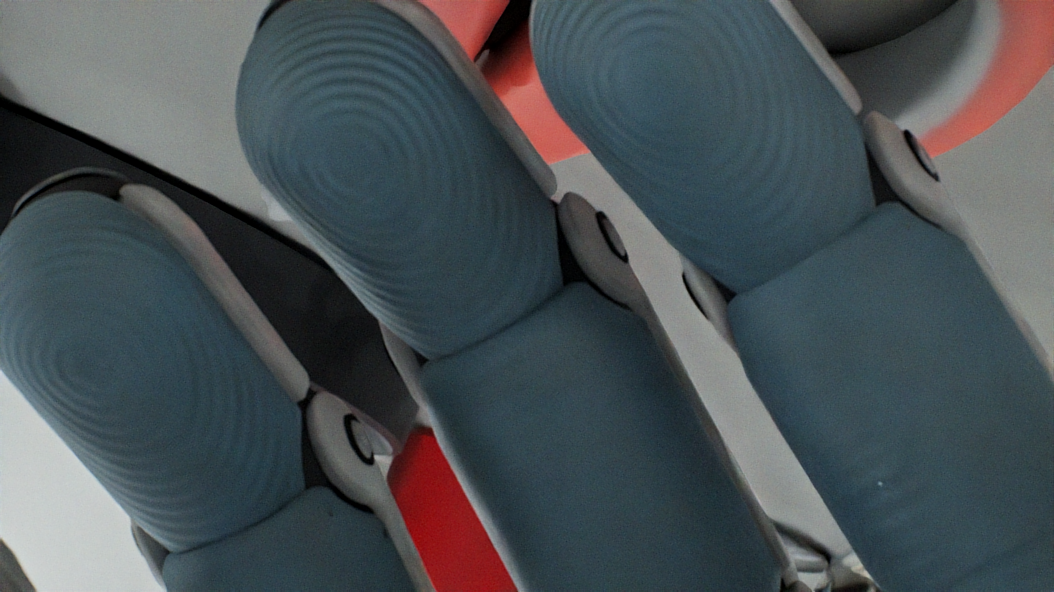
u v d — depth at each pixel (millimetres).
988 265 114
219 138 305
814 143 107
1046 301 219
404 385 399
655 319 123
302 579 115
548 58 105
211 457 112
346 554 116
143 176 344
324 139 108
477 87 115
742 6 103
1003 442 108
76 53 287
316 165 109
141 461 111
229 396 111
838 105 108
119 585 360
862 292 108
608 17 102
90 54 285
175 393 109
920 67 148
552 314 117
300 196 111
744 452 392
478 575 535
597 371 117
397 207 111
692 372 335
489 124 113
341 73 108
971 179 191
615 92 103
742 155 105
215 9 237
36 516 349
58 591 353
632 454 117
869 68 162
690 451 119
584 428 116
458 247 113
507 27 202
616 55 102
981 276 111
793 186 107
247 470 113
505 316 117
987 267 114
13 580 103
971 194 195
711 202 107
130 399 108
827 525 442
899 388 108
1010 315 111
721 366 321
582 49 103
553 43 105
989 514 107
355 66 108
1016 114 171
